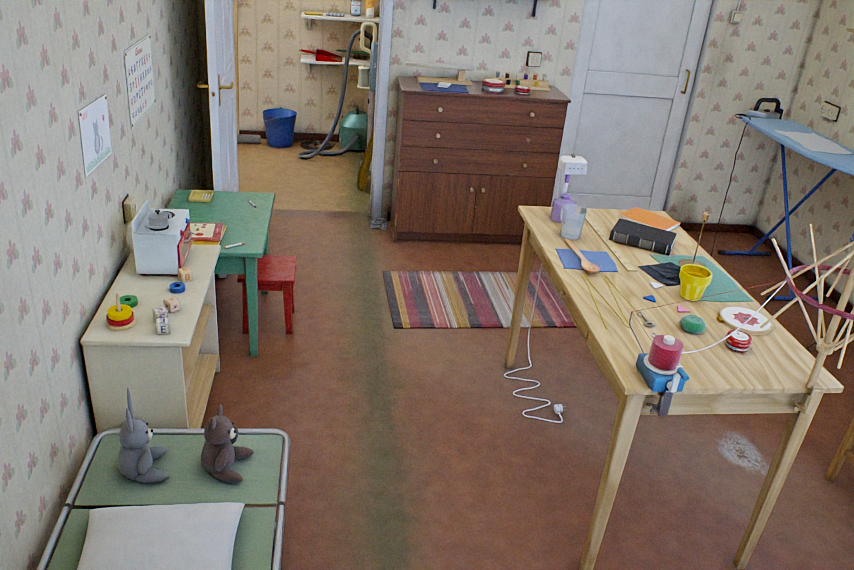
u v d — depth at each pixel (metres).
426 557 2.335
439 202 4.381
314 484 2.587
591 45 4.476
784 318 4.023
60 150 2.064
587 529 2.500
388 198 4.734
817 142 4.096
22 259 1.821
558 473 2.745
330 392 3.079
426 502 2.555
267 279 3.298
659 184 4.974
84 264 2.300
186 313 2.407
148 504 2.040
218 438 2.093
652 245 2.721
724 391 1.958
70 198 2.158
